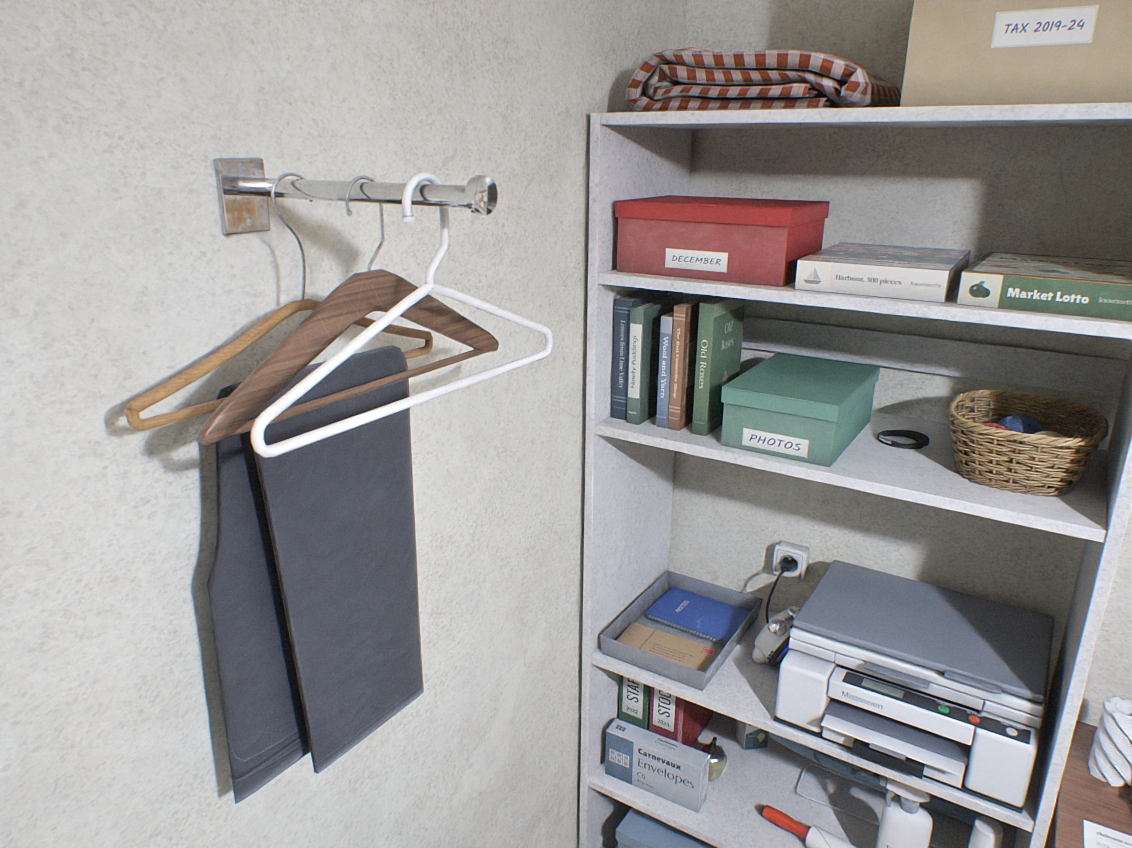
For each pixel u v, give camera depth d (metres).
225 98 0.855
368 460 0.979
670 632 1.862
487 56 1.194
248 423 0.723
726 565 2.010
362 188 0.779
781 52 1.270
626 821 1.926
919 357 1.612
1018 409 1.450
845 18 1.539
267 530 0.917
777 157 1.676
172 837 0.967
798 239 1.393
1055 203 1.439
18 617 0.771
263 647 0.943
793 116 1.247
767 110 1.266
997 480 1.306
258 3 0.868
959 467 1.366
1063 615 1.618
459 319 0.941
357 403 0.946
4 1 0.673
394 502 1.032
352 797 1.236
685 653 1.762
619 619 1.836
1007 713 1.377
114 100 0.761
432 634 1.334
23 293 0.724
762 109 1.300
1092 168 1.397
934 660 1.432
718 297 1.533
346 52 0.977
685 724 1.913
